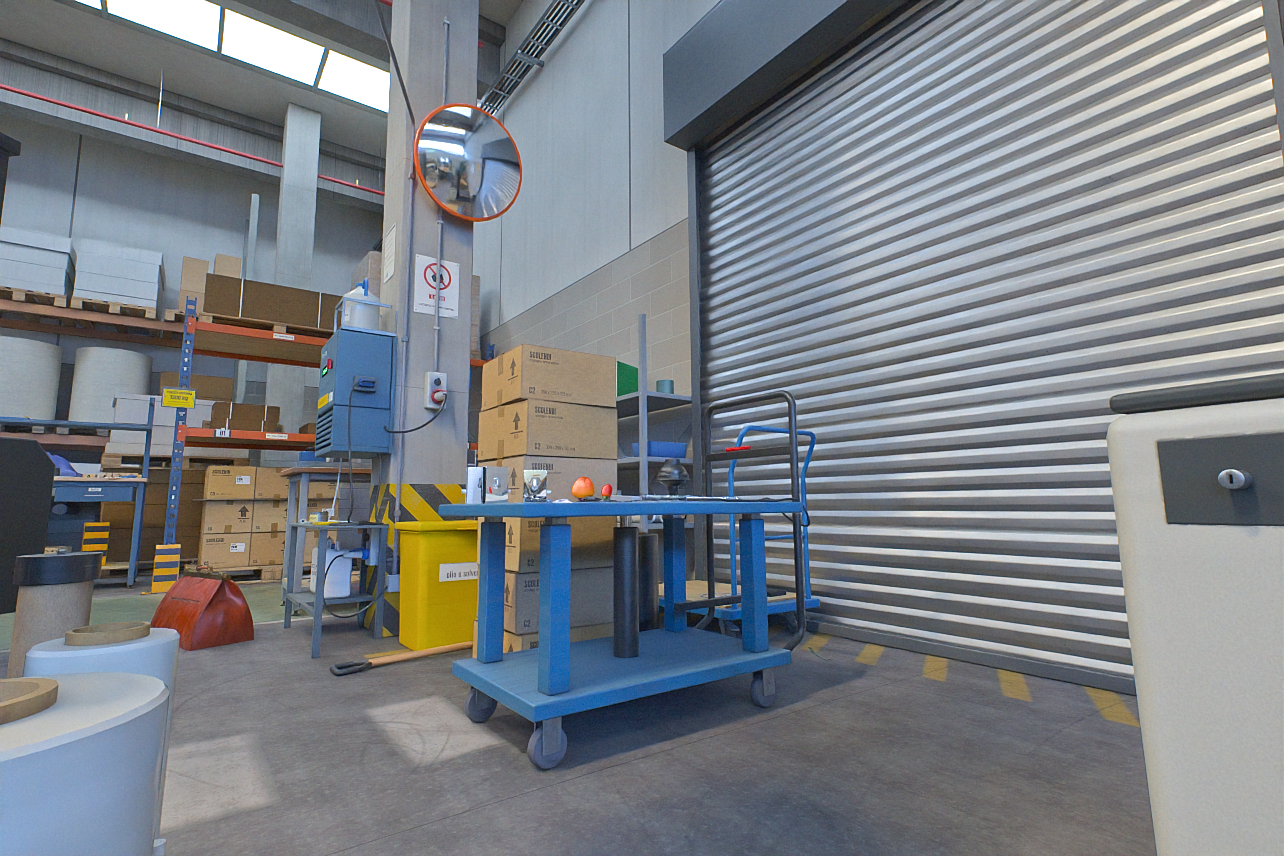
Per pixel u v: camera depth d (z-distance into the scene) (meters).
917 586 2.712
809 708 1.943
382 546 3.095
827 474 3.147
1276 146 1.952
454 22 3.658
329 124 9.187
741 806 1.317
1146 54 2.250
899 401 2.876
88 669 0.529
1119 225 2.259
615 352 4.950
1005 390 2.503
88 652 0.532
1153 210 2.180
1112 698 2.046
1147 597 0.762
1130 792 1.386
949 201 2.772
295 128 8.687
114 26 7.374
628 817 1.274
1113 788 1.405
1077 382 2.306
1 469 2.454
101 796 0.346
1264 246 1.940
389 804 1.344
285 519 5.609
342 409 3.035
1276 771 0.664
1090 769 1.503
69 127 8.025
